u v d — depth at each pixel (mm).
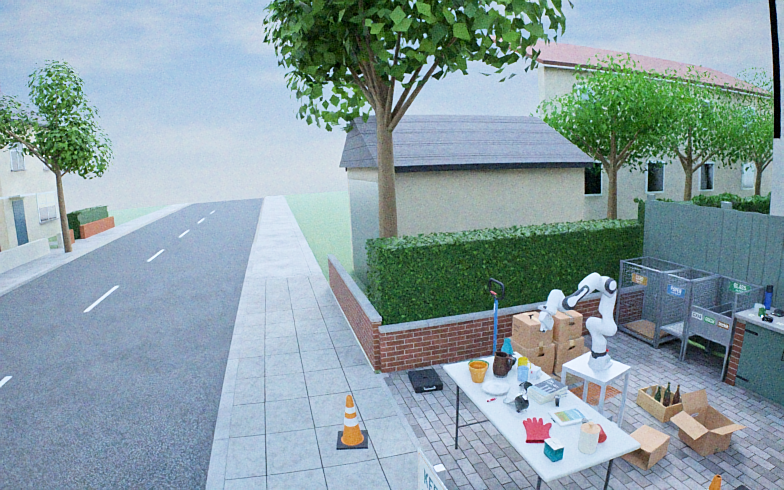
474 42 5024
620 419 3168
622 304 5676
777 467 2551
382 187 5851
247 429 3881
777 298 3728
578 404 2709
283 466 3343
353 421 3606
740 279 4186
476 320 5140
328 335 6201
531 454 2260
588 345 5269
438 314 5186
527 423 2535
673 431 3287
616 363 3176
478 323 5154
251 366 5246
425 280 5054
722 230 4398
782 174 5055
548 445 2205
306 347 5802
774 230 3729
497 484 2996
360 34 5750
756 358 3528
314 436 3771
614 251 5678
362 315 5524
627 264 5372
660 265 5422
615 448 2198
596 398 3993
